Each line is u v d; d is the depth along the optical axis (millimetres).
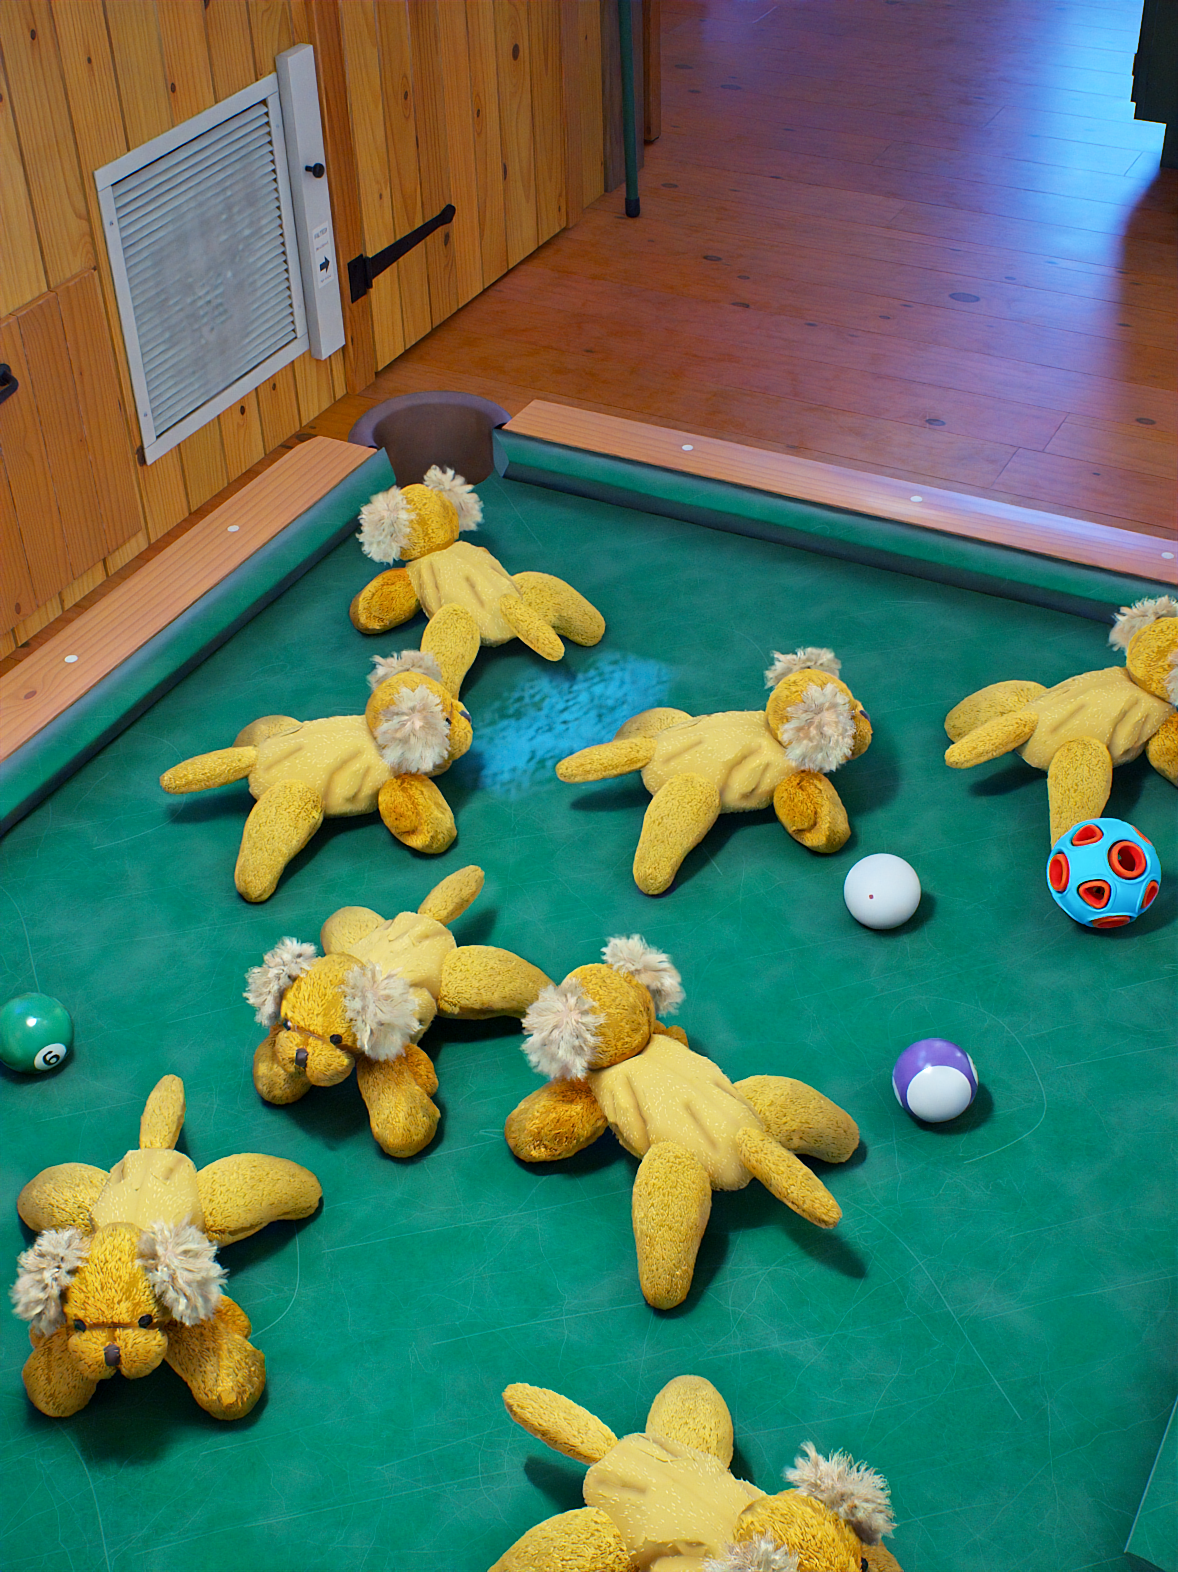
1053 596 1843
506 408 3842
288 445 3750
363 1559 1136
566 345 4046
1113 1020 1453
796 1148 1324
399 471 2174
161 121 3214
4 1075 1439
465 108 3977
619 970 1323
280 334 3661
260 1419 1210
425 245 3984
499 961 1422
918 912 1549
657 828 1551
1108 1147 1360
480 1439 1195
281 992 1340
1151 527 3444
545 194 4362
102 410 3242
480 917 1558
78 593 3346
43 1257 1167
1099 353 3958
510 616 1752
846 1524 1014
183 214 3334
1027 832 1621
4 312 3014
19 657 3223
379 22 3637
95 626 1805
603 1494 1078
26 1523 1159
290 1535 1149
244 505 1966
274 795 1567
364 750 1587
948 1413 1201
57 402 3141
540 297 4225
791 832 1587
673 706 1768
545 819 1649
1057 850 1512
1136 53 4595
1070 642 1829
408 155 3839
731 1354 1237
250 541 1913
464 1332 1255
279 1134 1388
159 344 3368
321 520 1949
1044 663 1804
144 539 3466
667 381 3912
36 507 3163
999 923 1537
